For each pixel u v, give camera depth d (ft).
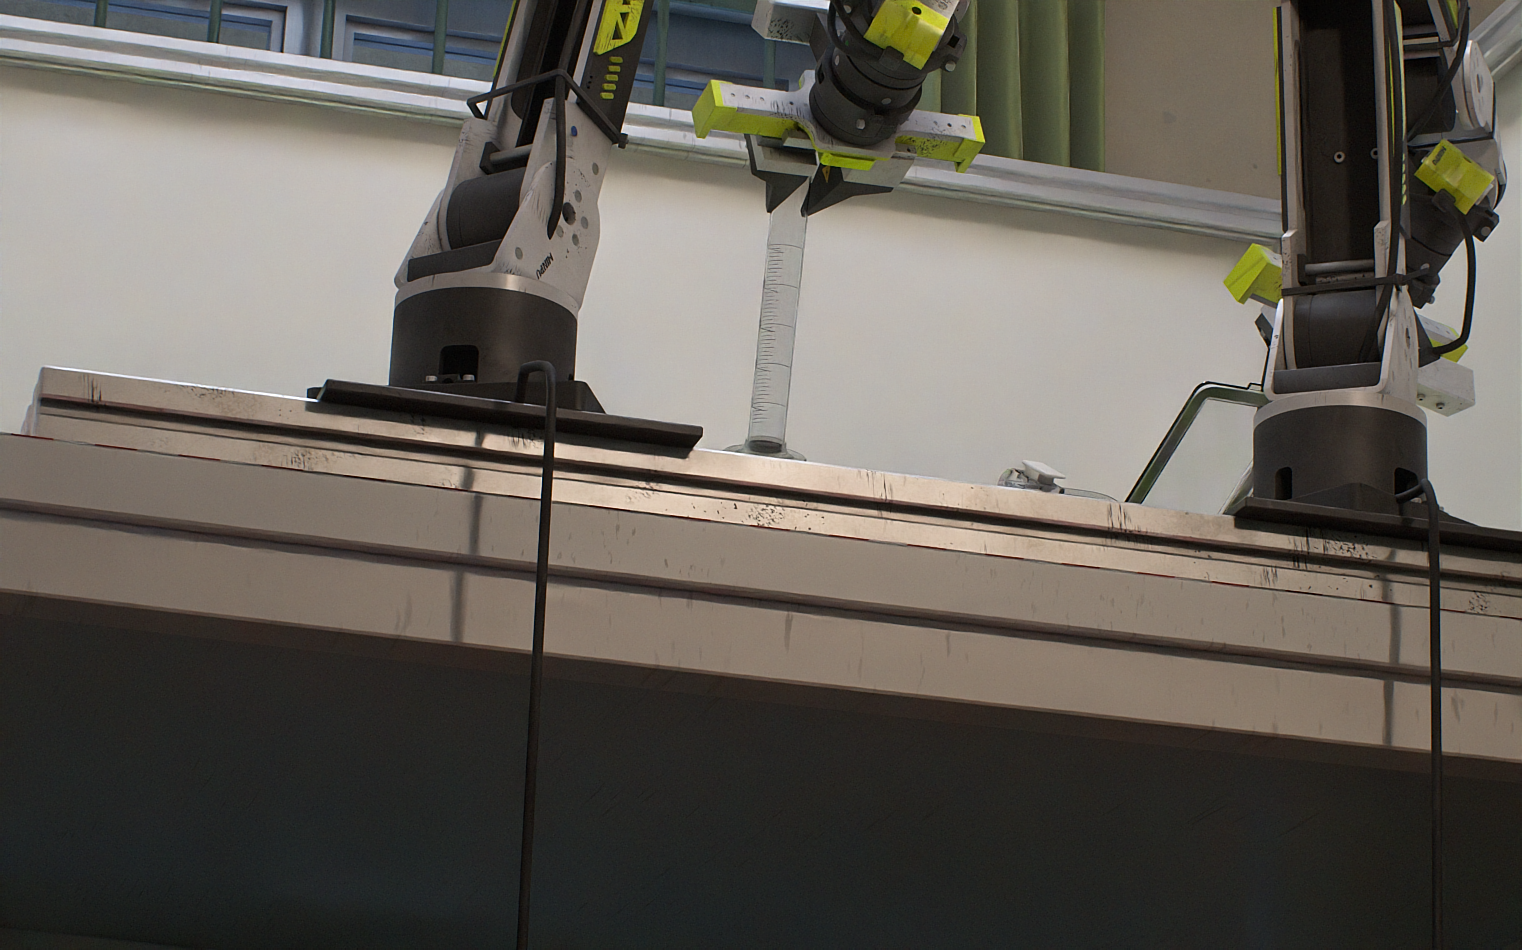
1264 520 6.822
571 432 6.516
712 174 10.510
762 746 7.400
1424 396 8.200
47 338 9.866
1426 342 8.237
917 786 7.643
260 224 10.114
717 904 8.684
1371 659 6.753
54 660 7.029
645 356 10.304
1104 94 13.340
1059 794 7.665
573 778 7.679
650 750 7.457
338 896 8.761
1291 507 6.785
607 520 6.442
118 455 6.244
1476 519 9.668
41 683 7.179
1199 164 13.753
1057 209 10.728
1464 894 8.375
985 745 7.339
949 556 6.591
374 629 6.313
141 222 10.026
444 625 6.348
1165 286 10.789
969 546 6.650
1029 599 6.609
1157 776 7.513
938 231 10.646
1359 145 7.473
